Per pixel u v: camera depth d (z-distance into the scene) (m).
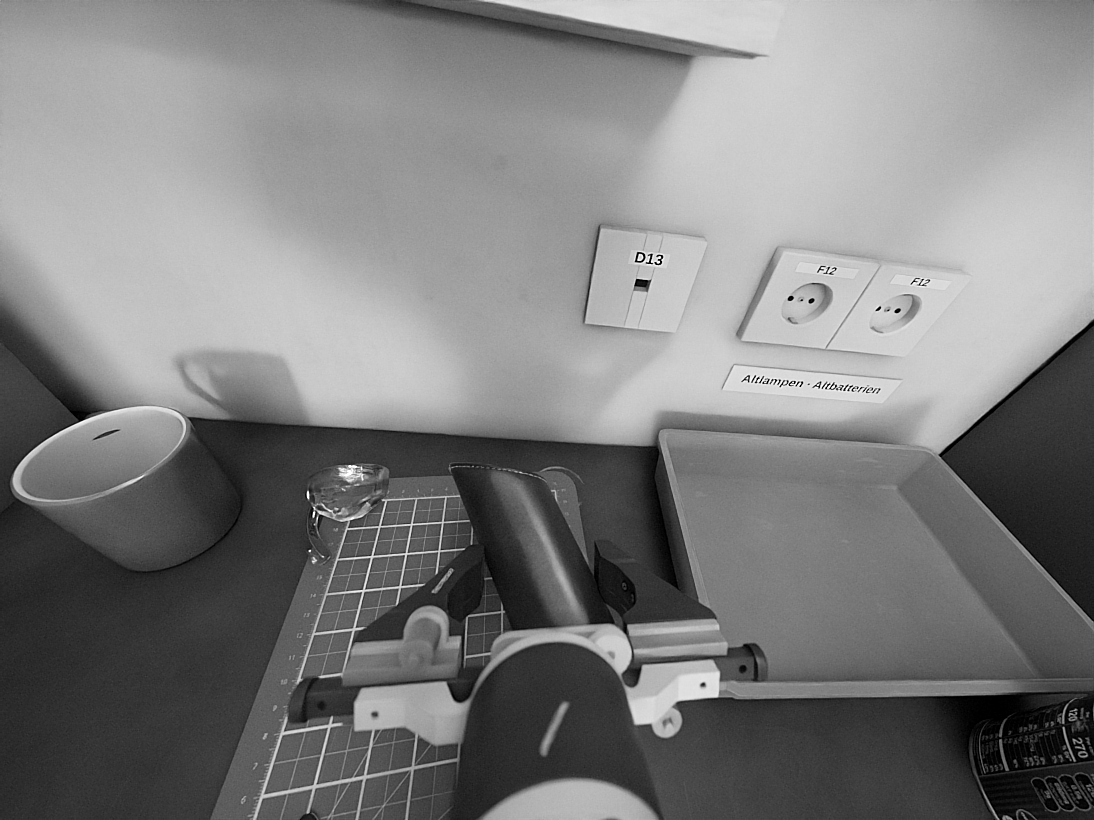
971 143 0.256
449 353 0.350
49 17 0.202
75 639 0.248
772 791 0.240
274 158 0.247
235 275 0.295
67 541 0.290
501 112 0.235
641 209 0.275
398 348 0.344
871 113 0.243
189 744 0.221
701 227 0.285
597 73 0.225
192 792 0.208
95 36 0.207
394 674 0.142
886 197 0.276
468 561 0.213
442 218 0.274
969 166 0.265
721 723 0.262
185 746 0.220
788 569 0.348
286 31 0.209
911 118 0.245
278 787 0.211
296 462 0.366
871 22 0.215
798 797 0.239
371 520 0.330
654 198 0.271
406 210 0.270
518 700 0.112
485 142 0.245
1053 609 0.307
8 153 0.240
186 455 0.262
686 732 0.255
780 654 0.295
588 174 0.259
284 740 0.225
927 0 0.210
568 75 0.225
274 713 0.233
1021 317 0.347
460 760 0.111
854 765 0.255
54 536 0.291
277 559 0.300
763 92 0.234
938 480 0.400
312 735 0.228
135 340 0.329
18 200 0.257
